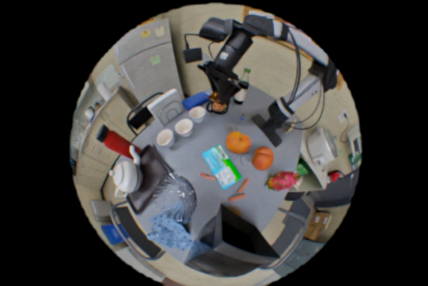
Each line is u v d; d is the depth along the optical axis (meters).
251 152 0.321
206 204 0.240
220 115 0.393
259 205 0.238
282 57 0.224
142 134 0.338
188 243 0.161
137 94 0.620
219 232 0.101
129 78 0.373
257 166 0.255
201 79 0.922
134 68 0.350
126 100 0.669
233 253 0.065
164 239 0.143
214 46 0.426
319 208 0.515
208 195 0.253
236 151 0.267
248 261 0.054
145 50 0.276
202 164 0.295
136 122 0.446
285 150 0.332
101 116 0.345
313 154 0.305
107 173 0.698
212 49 0.467
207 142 0.331
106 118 0.436
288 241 0.147
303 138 0.401
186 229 0.195
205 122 0.372
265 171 0.290
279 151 0.328
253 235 0.164
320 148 0.249
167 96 0.270
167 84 0.859
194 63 0.737
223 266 0.053
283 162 0.307
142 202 0.212
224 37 0.075
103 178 0.603
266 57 0.303
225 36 0.073
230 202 0.245
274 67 0.330
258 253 0.084
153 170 0.271
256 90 0.545
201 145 0.325
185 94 1.511
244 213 0.228
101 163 0.537
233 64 0.131
